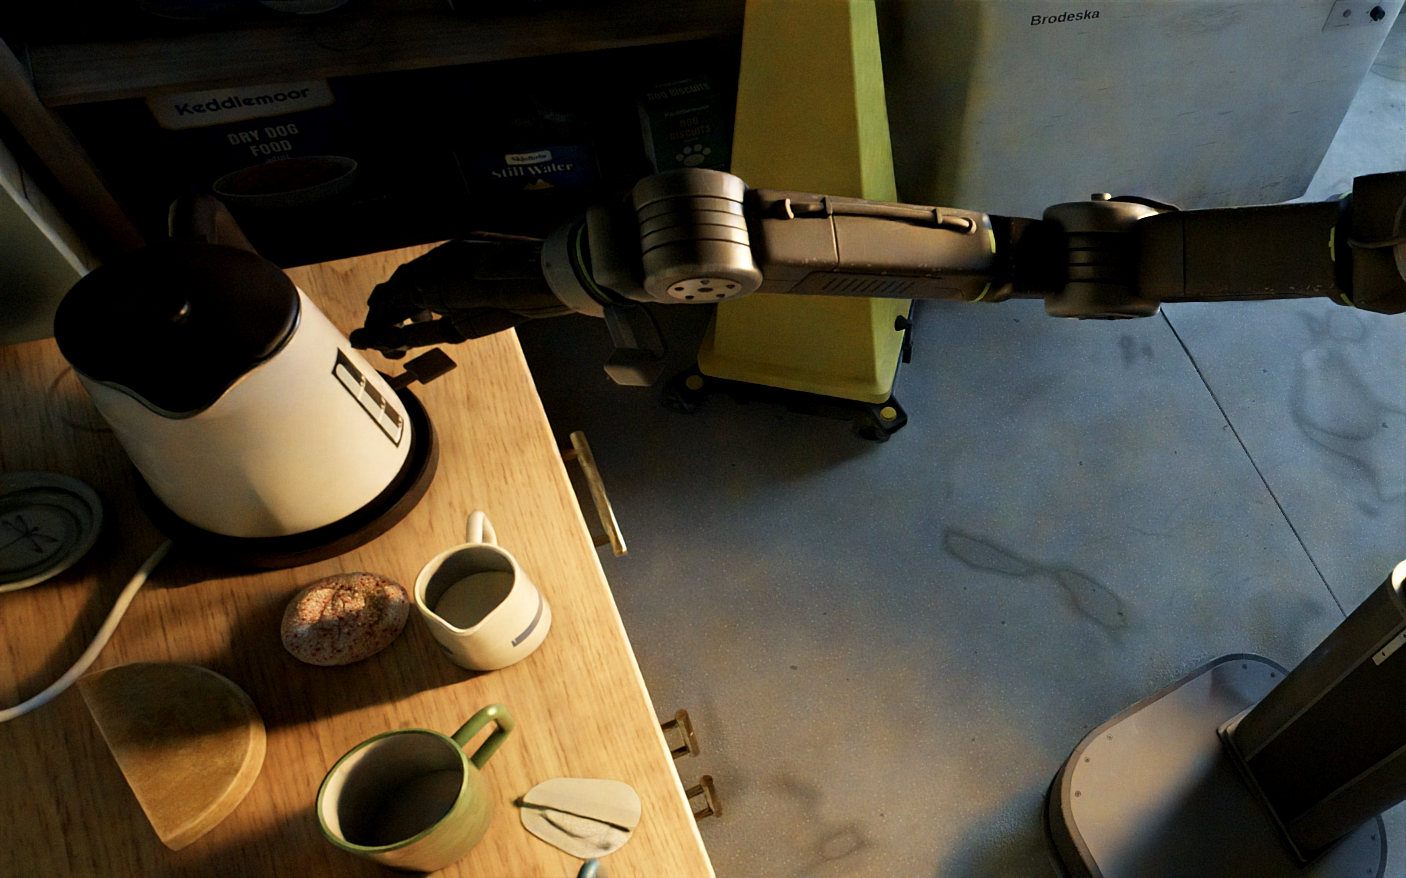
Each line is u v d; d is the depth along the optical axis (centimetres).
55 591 78.7
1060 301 84.4
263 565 83.3
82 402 85.3
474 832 77.9
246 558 82.0
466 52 151.6
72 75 130.9
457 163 176.1
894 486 199.5
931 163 207.0
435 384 95.4
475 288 66.7
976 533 200.4
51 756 74.1
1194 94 212.9
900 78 206.8
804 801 167.8
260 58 140.4
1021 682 189.2
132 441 73.1
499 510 92.0
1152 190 233.2
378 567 86.7
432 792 80.0
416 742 75.7
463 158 173.9
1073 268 83.8
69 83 130.3
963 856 171.8
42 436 83.2
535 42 156.5
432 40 150.7
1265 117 233.3
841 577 187.5
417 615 85.9
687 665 171.8
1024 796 179.7
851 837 167.6
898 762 175.5
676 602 176.0
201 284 72.3
